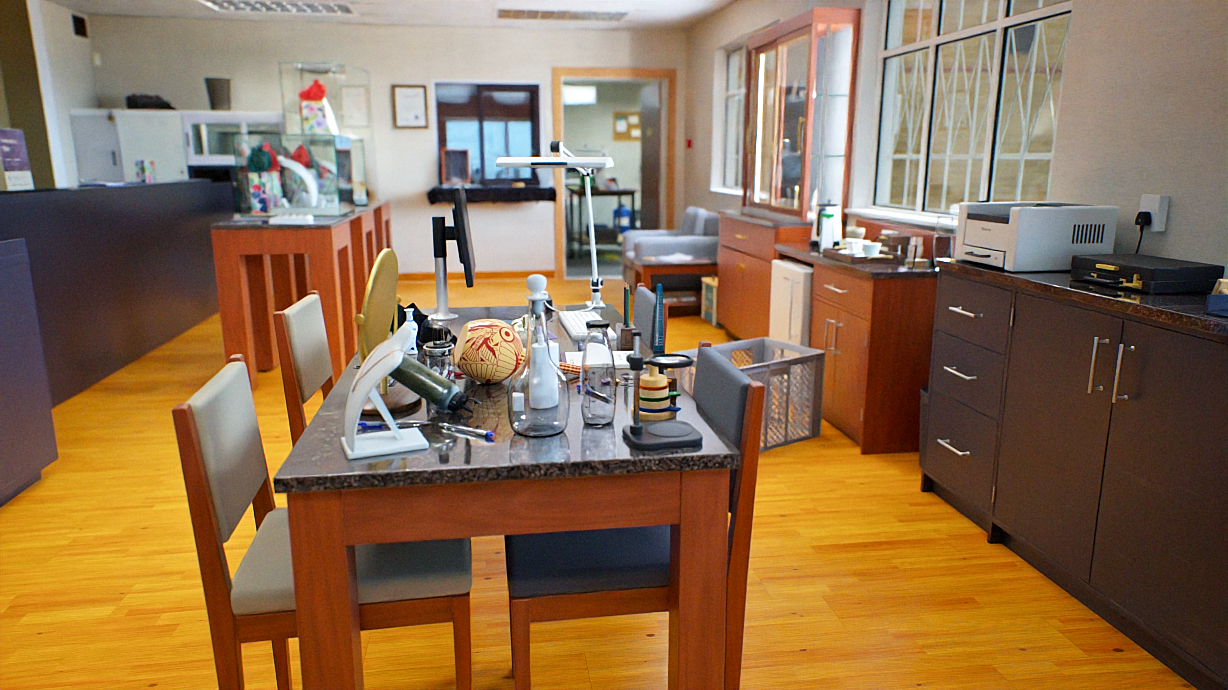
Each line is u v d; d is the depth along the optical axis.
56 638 2.303
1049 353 2.504
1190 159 2.533
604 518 1.519
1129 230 2.772
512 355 1.918
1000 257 2.764
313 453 1.511
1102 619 2.386
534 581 1.636
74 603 2.479
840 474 3.451
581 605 1.665
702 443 1.560
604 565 1.671
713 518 1.548
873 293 3.519
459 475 1.444
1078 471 2.400
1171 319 2.047
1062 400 2.455
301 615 1.474
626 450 1.523
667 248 7.121
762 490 3.284
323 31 8.113
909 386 3.636
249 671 2.145
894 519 3.026
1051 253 2.715
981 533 2.917
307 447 1.542
